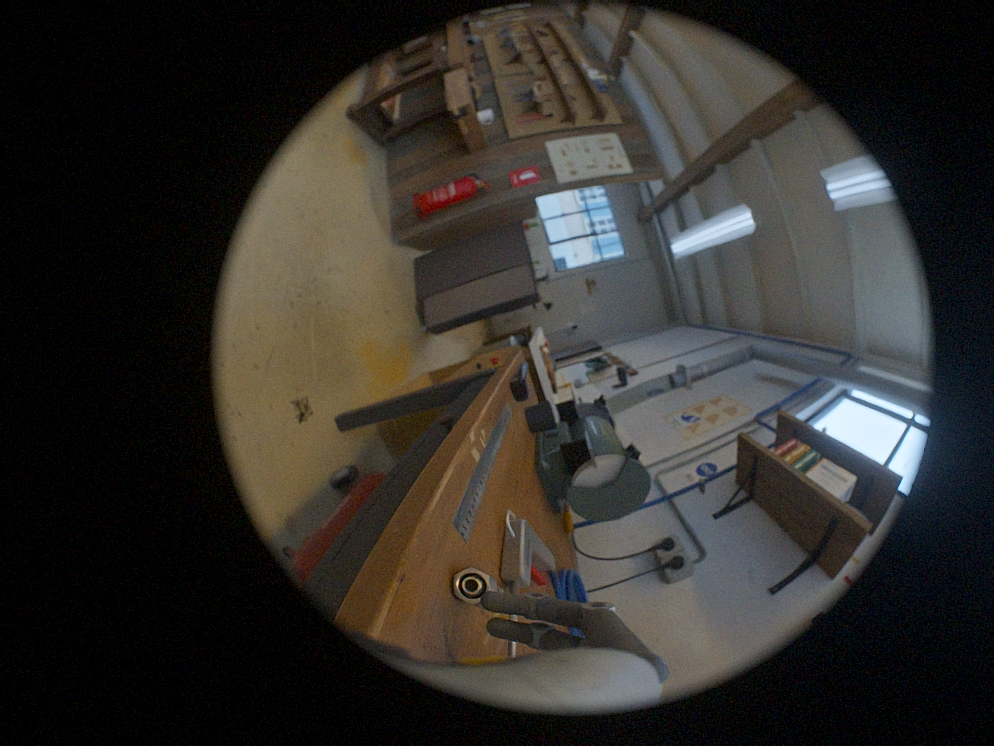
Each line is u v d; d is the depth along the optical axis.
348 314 0.979
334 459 0.677
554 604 0.090
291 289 0.591
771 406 1.003
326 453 0.646
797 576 0.302
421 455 0.327
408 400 0.768
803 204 1.205
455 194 1.374
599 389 2.118
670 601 0.420
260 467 0.313
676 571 0.474
